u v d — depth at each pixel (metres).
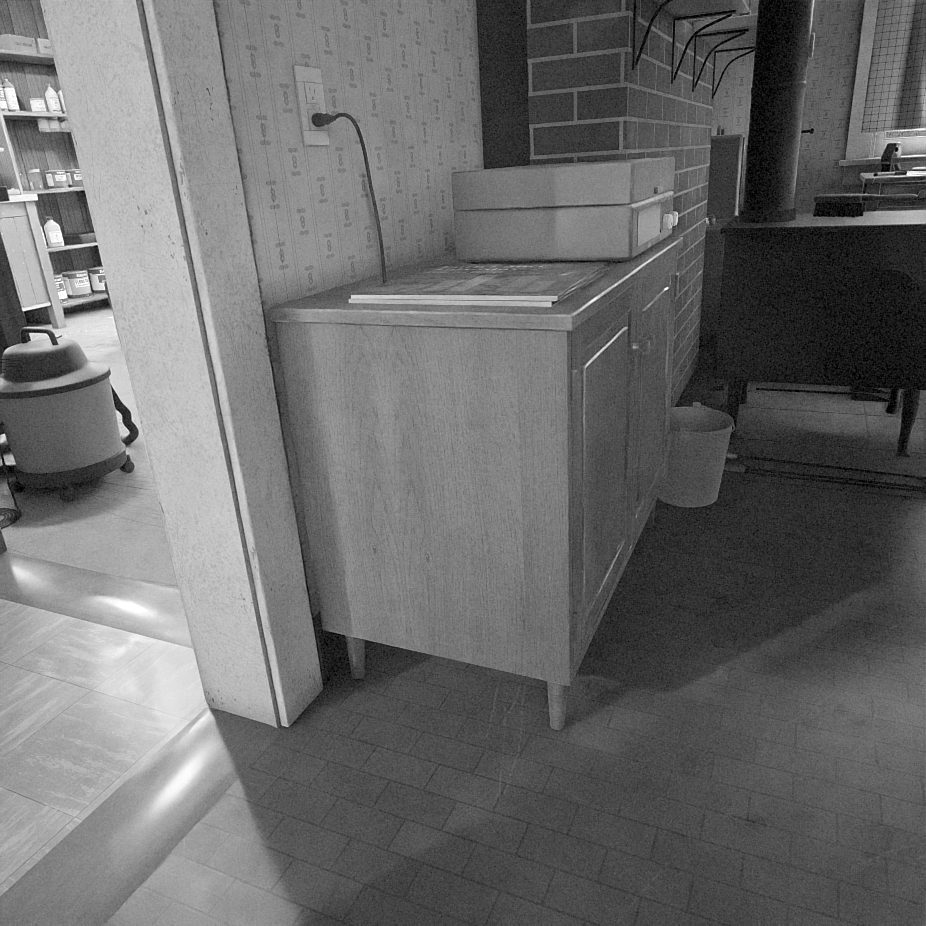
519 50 1.698
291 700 1.280
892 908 0.919
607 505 1.274
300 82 1.156
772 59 2.076
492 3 1.685
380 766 1.187
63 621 1.641
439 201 1.633
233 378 1.067
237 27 1.029
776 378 2.256
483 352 1.006
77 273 5.442
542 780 1.140
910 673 1.316
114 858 1.050
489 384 1.020
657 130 1.977
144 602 1.685
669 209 1.588
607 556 1.317
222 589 1.205
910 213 2.216
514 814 1.085
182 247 0.982
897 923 0.901
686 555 1.743
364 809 1.110
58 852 1.067
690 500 1.965
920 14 3.229
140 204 0.984
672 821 1.057
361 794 1.136
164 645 1.533
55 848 1.077
